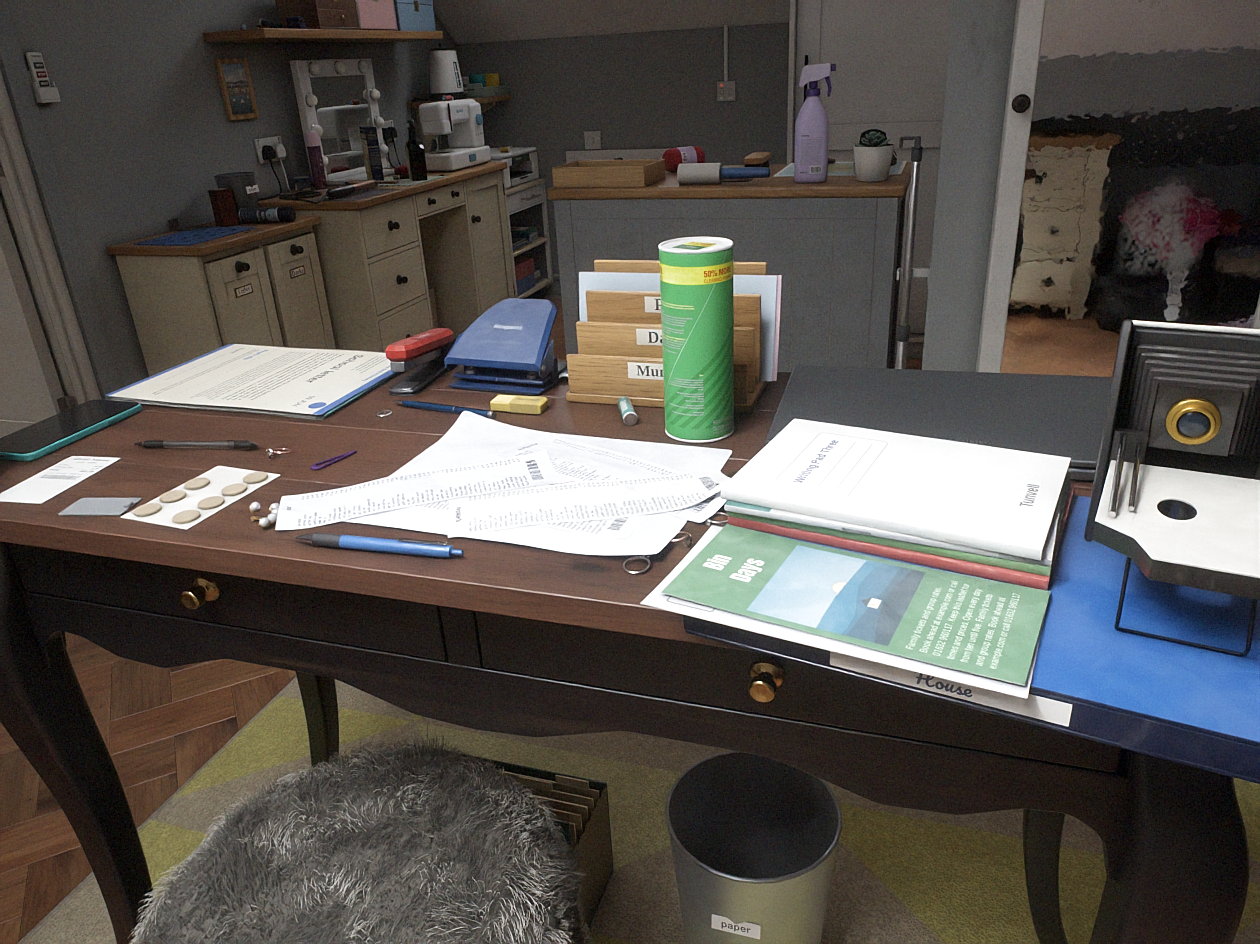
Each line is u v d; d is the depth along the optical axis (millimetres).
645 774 1606
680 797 1220
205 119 3115
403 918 865
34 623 909
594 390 957
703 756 1639
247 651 824
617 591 620
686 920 1186
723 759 1254
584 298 1015
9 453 896
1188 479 546
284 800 1012
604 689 709
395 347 1000
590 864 1312
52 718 945
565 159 4692
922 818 1482
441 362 1106
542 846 969
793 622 529
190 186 3077
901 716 631
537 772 1379
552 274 4922
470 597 646
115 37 2755
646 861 1431
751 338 914
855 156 2038
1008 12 1660
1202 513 507
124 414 993
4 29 2419
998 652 491
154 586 826
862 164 2028
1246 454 557
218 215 3022
